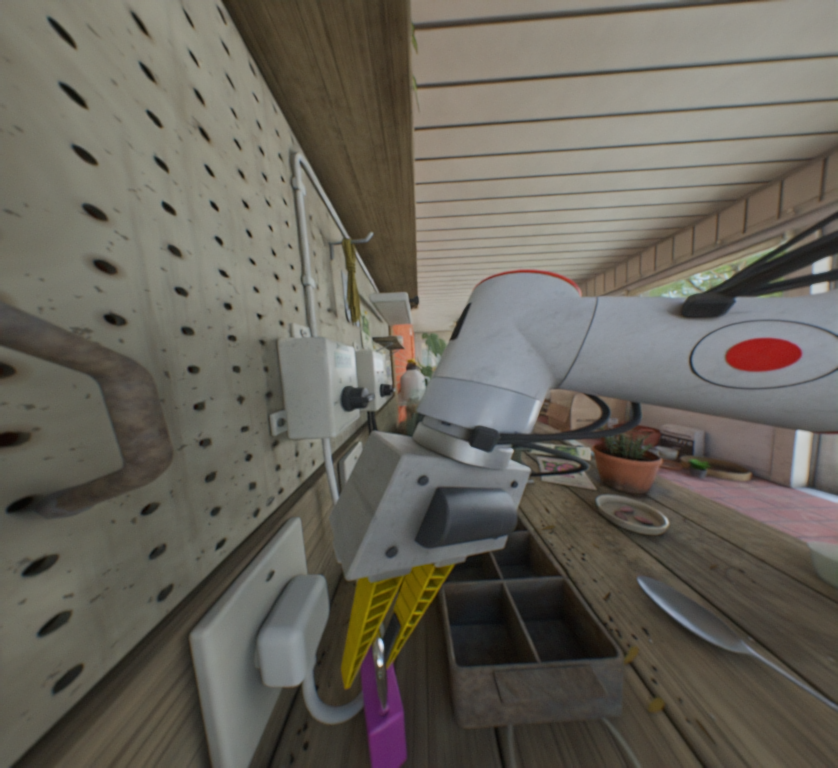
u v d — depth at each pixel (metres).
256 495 0.141
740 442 1.663
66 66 0.072
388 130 0.217
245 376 0.138
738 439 1.673
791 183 1.335
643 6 0.693
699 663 0.158
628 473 0.357
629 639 0.173
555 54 0.788
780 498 1.331
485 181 1.320
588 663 0.130
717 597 0.201
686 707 0.138
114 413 0.054
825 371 0.078
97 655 0.071
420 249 2.050
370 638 0.120
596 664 0.130
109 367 0.051
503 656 0.163
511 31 0.730
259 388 0.149
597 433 0.108
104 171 0.080
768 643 0.167
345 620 0.193
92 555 0.071
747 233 1.518
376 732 0.112
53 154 0.068
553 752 0.124
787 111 0.999
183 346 0.103
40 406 0.063
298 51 0.162
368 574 0.098
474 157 1.167
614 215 1.669
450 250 2.086
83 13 0.077
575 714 0.133
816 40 0.776
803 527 1.101
